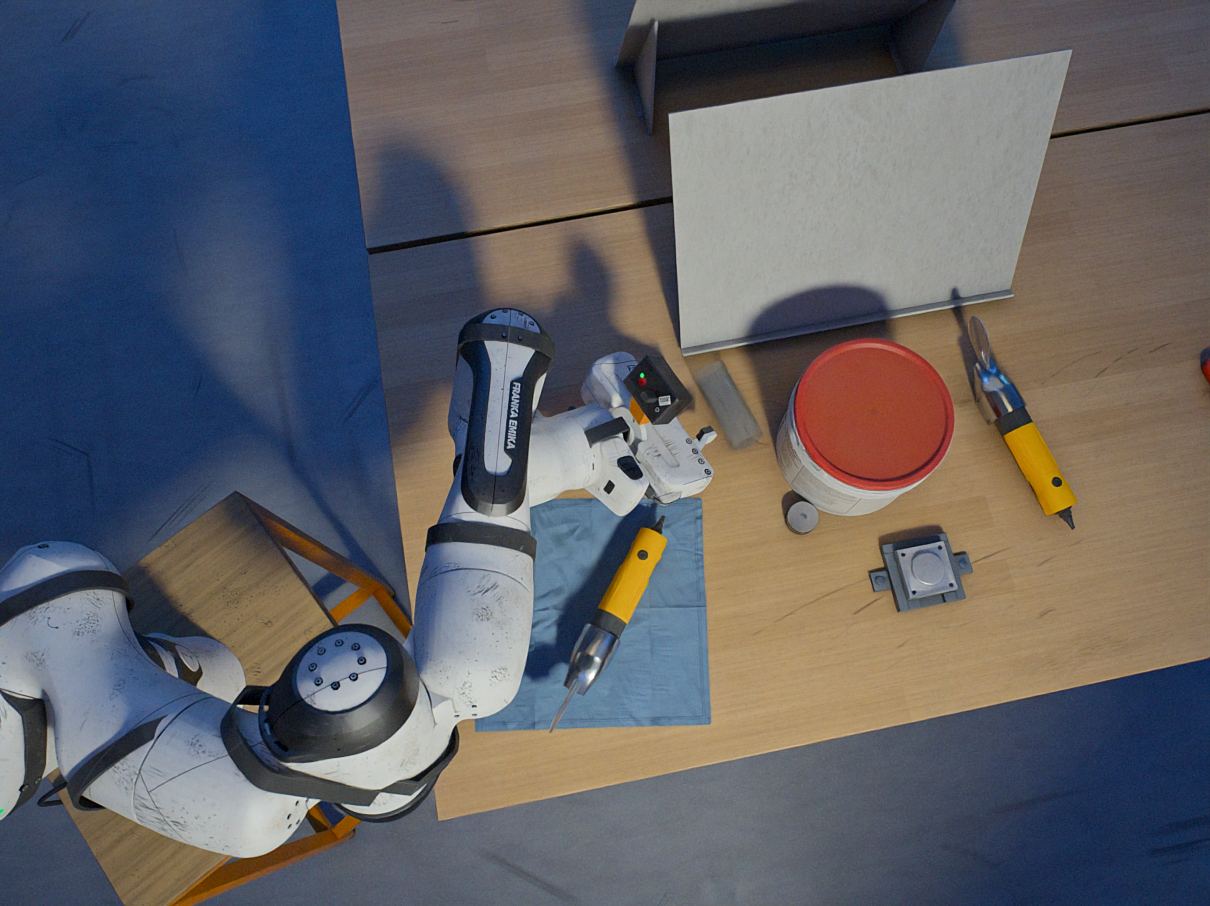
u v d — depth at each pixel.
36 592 0.737
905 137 1.004
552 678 1.052
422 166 1.263
